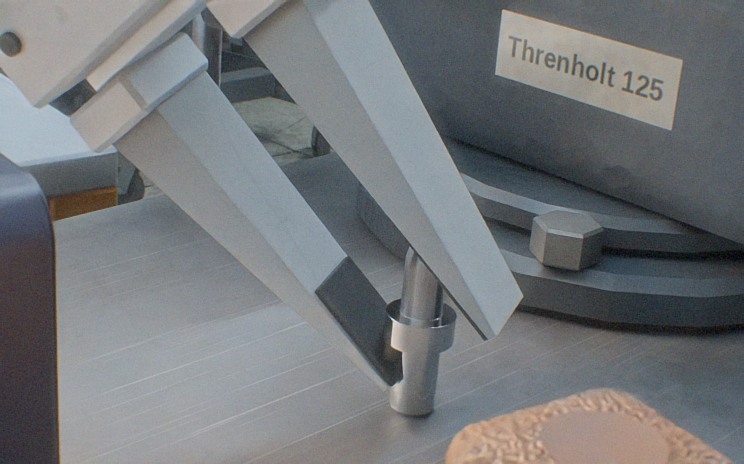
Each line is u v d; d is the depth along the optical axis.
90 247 0.434
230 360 0.370
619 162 0.420
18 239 0.219
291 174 0.514
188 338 0.380
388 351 0.347
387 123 0.307
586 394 0.158
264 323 0.393
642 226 0.413
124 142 0.339
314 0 0.297
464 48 0.455
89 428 0.331
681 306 0.402
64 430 0.329
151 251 0.435
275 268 0.339
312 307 0.341
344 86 0.301
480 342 0.393
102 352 0.368
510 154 0.452
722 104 0.389
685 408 0.365
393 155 0.306
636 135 0.413
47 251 0.223
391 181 0.309
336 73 0.300
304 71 0.303
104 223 0.454
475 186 0.433
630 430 0.149
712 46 0.387
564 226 0.402
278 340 0.384
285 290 0.342
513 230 0.429
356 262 0.441
